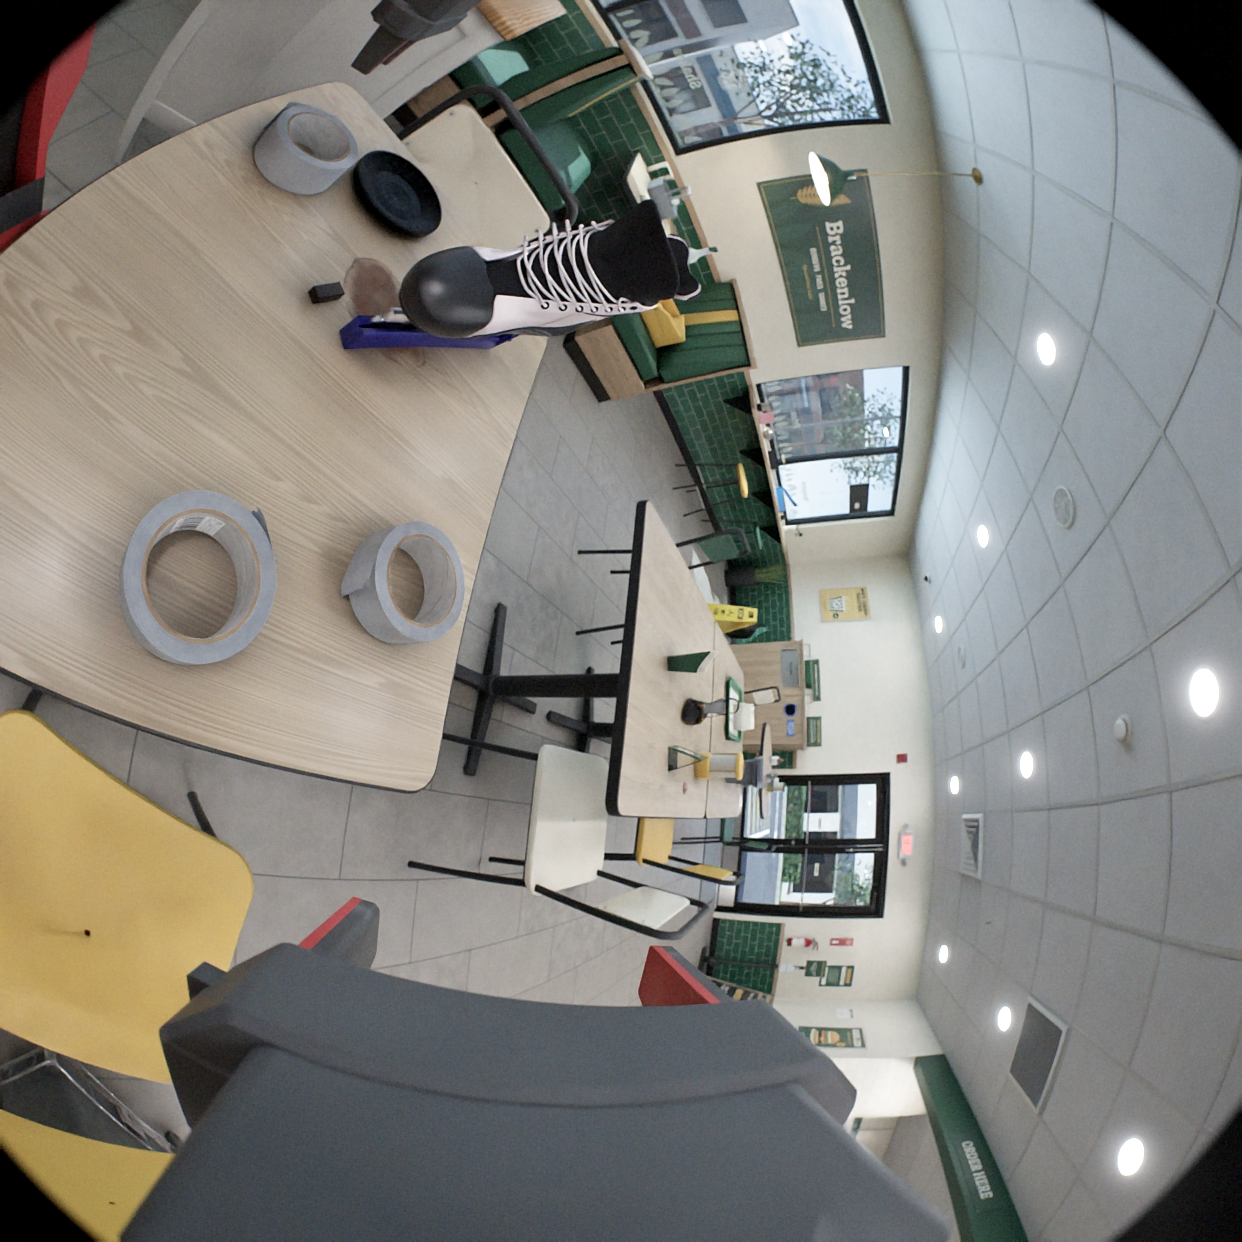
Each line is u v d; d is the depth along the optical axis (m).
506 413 0.576
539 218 0.637
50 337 0.085
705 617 1.569
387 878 1.095
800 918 4.382
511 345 0.588
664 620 1.139
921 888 3.872
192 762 0.662
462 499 0.495
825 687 5.397
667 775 1.090
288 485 0.296
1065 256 0.757
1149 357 0.563
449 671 0.463
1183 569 0.670
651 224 0.301
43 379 0.092
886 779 4.640
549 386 2.139
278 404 0.278
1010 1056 1.104
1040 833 1.733
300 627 0.308
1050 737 1.785
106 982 0.180
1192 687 0.629
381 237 0.345
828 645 5.582
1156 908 0.564
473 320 0.325
